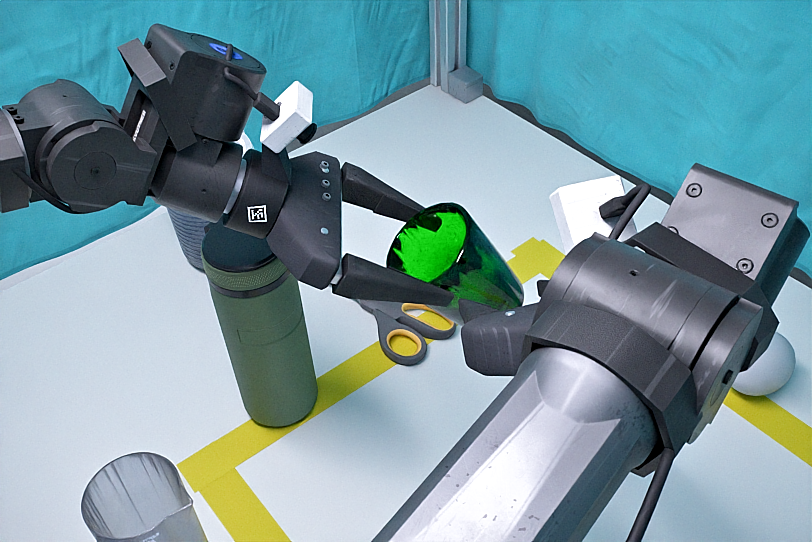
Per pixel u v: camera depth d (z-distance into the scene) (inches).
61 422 33.17
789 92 33.72
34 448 32.33
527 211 41.31
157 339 36.16
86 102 19.78
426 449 31.59
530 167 43.86
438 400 33.21
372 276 22.67
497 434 10.74
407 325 35.76
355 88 46.75
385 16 45.85
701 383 11.26
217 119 21.08
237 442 32.14
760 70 33.92
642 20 37.67
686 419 11.22
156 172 21.51
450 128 46.71
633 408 10.83
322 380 34.16
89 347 35.98
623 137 42.14
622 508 29.50
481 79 48.09
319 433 32.30
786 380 31.61
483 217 41.12
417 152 45.21
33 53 34.09
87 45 35.43
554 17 41.92
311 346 35.52
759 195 13.79
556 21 41.98
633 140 41.79
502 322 18.36
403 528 9.88
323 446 31.87
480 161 44.41
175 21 37.91
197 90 20.50
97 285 38.73
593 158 48.74
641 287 11.84
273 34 41.68
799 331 35.05
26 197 19.23
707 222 14.04
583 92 43.05
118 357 35.50
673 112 39.05
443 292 24.09
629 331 11.23
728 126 36.35
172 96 20.08
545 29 42.96
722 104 36.20
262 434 32.36
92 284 38.79
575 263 12.44
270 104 21.07
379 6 45.07
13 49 33.48
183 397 33.83
